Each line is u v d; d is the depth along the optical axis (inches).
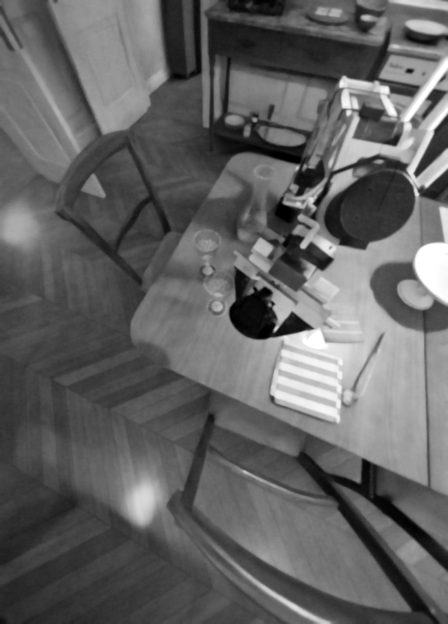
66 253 62.72
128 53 79.18
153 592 34.05
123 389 46.97
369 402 20.23
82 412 44.88
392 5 51.91
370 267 27.07
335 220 7.65
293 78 70.26
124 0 72.52
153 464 41.25
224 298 24.77
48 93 47.30
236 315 13.62
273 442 28.55
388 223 7.04
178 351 22.00
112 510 38.24
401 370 21.58
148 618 32.88
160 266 39.76
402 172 6.59
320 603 10.41
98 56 69.84
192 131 92.16
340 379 20.92
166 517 37.96
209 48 59.09
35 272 59.68
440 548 19.22
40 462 41.07
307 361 21.47
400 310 24.51
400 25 53.45
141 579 34.65
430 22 49.81
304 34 50.58
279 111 79.11
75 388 46.88
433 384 21.04
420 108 53.72
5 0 52.35
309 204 31.89
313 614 9.69
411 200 6.72
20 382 47.21
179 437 43.26
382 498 26.32
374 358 21.14
